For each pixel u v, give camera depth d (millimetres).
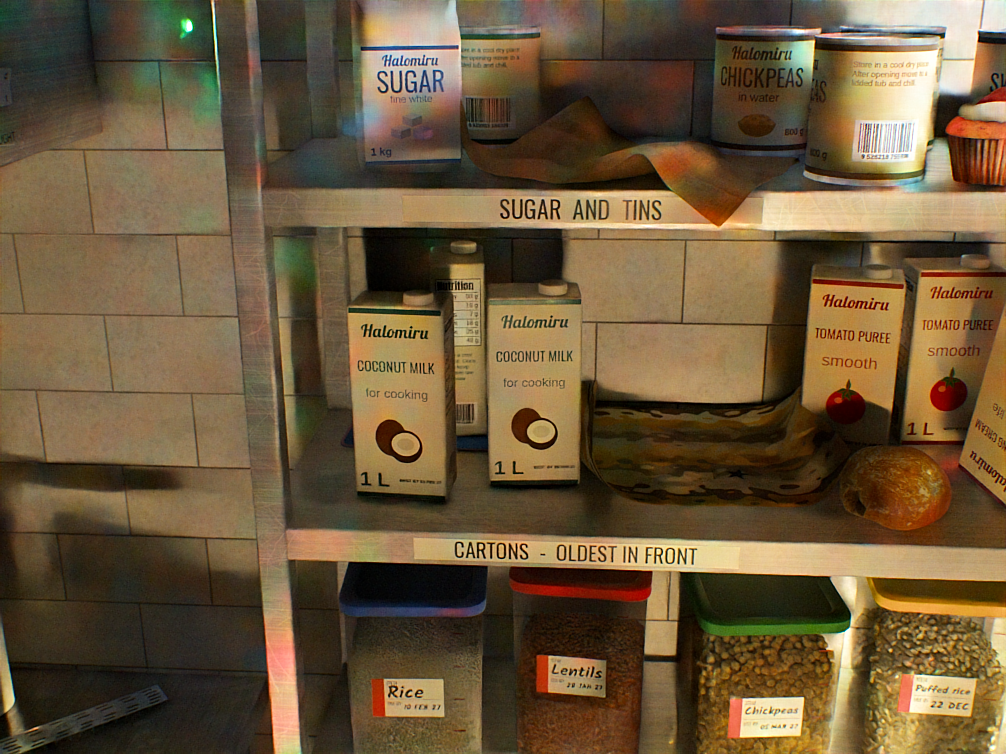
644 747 1318
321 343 1394
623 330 1360
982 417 1113
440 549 1070
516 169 1029
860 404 1193
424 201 965
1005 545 1034
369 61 997
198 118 1316
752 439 1269
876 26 1185
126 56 1299
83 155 1340
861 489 1076
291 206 975
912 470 1058
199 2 1274
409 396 1096
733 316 1345
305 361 1403
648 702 1399
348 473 1194
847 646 1475
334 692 1423
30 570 1529
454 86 1016
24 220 1371
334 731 1349
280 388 1045
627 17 1246
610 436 1276
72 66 1238
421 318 1068
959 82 1242
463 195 961
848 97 944
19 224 1374
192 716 1461
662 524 1078
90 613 1544
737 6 1234
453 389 1137
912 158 957
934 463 1080
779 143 1118
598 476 1131
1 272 1395
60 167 1347
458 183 984
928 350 1216
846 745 1319
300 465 1214
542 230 1329
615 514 1099
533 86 1172
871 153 949
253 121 952
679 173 941
